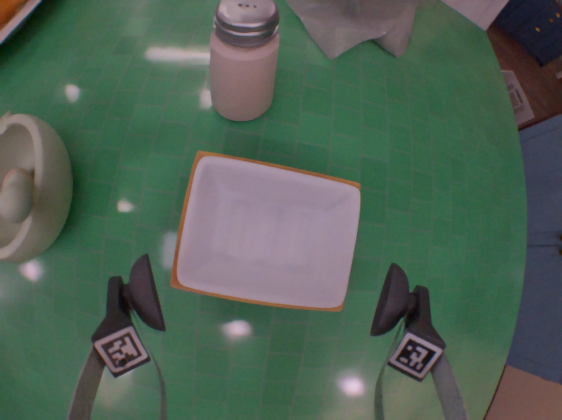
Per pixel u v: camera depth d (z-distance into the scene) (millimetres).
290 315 200
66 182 146
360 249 216
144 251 187
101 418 149
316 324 202
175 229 194
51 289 164
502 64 1528
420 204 233
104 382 160
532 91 1624
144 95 204
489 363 229
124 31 208
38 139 117
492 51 325
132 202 191
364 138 232
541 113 1599
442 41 287
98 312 171
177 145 203
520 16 1382
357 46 250
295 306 165
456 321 225
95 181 187
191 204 151
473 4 839
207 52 219
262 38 124
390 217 225
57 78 188
